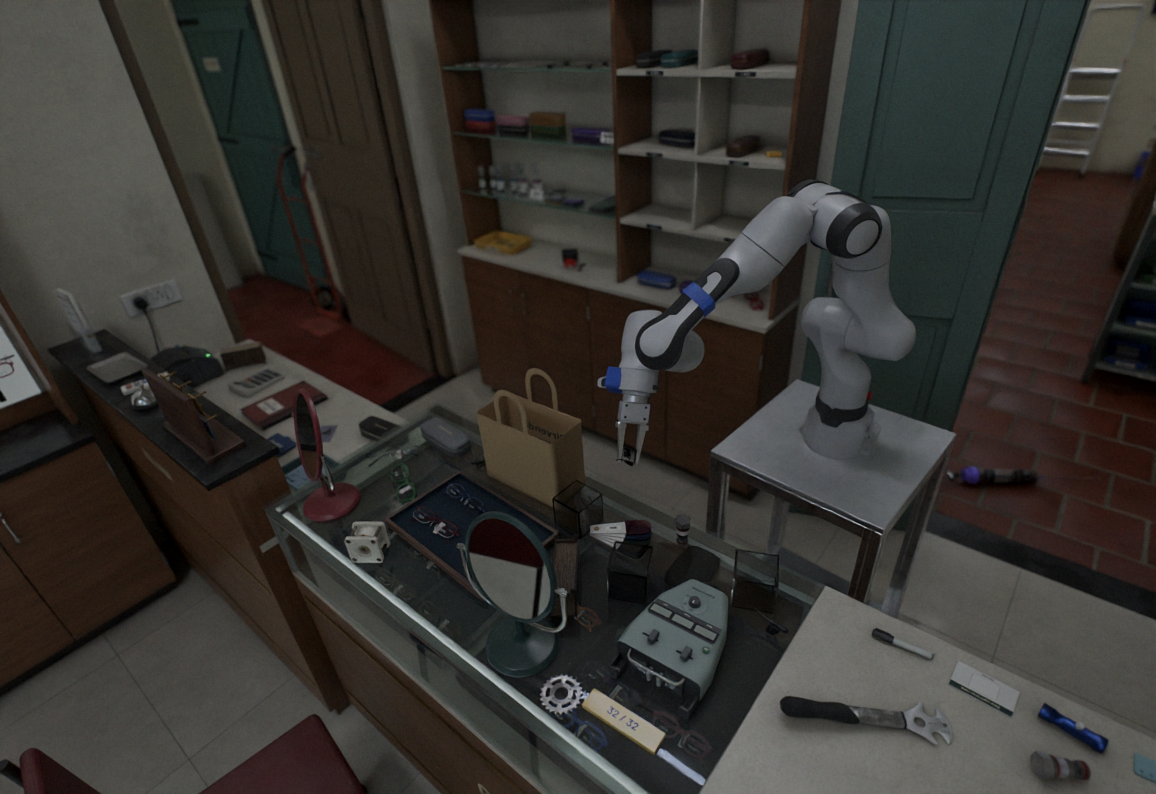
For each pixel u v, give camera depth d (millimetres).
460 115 2864
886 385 2216
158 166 2294
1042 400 3189
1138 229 4231
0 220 2010
